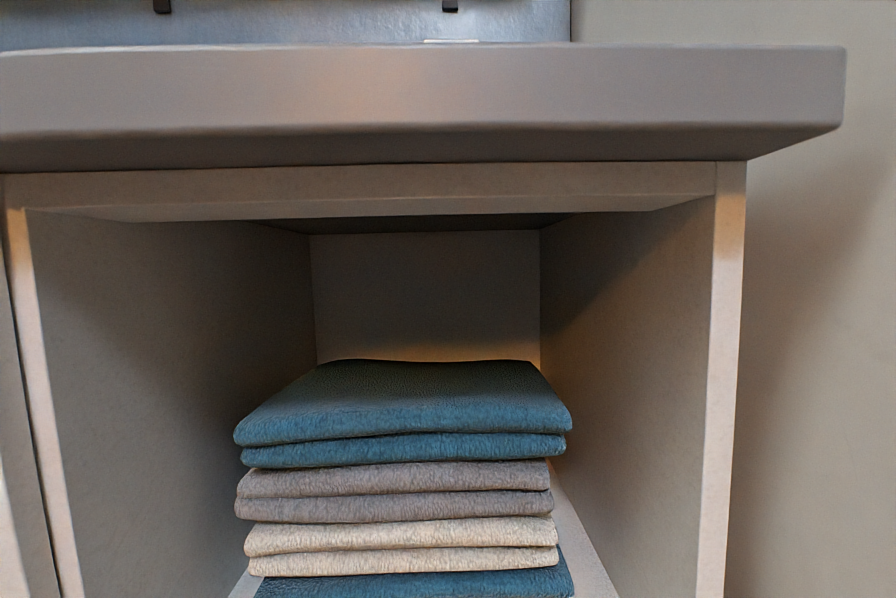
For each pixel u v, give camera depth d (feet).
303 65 0.497
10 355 0.657
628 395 1.084
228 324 1.270
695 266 0.769
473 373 1.391
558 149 0.613
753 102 0.527
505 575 1.070
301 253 1.933
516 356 2.165
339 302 2.092
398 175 0.676
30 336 0.677
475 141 0.564
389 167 0.674
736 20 0.888
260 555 1.051
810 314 0.729
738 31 0.883
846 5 0.639
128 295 0.870
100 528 0.777
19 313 0.672
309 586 1.053
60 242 0.717
